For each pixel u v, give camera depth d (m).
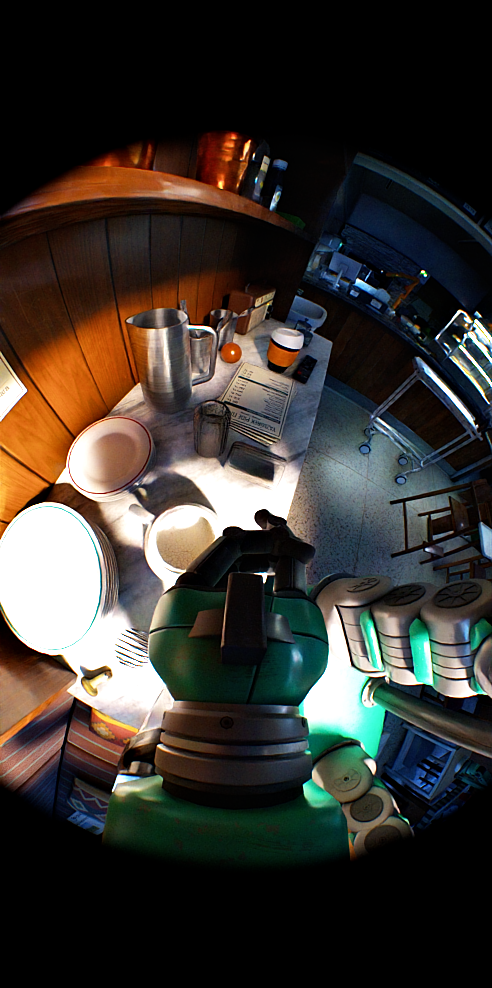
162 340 0.245
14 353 0.119
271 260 0.452
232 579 0.074
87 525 0.236
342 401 1.965
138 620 0.264
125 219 0.097
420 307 2.983
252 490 0.380
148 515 0.252
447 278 1.371
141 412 0.387
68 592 0.210
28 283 0.074
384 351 1.387
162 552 0.299
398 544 1.496
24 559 0.202
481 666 0.073
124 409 0.381
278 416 0.440
